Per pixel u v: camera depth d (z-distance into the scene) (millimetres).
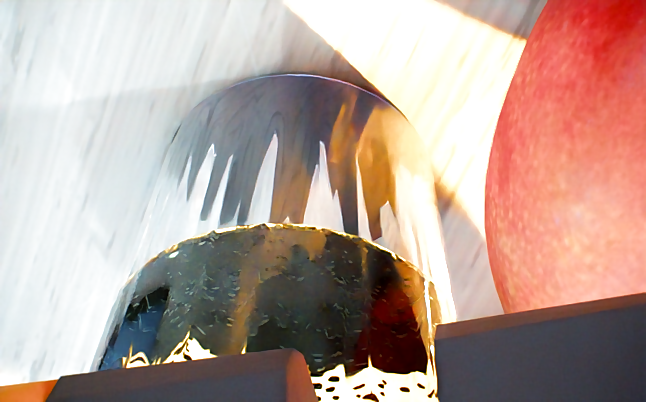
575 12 196
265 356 63
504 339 60
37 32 255
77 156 273
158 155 273
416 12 250
